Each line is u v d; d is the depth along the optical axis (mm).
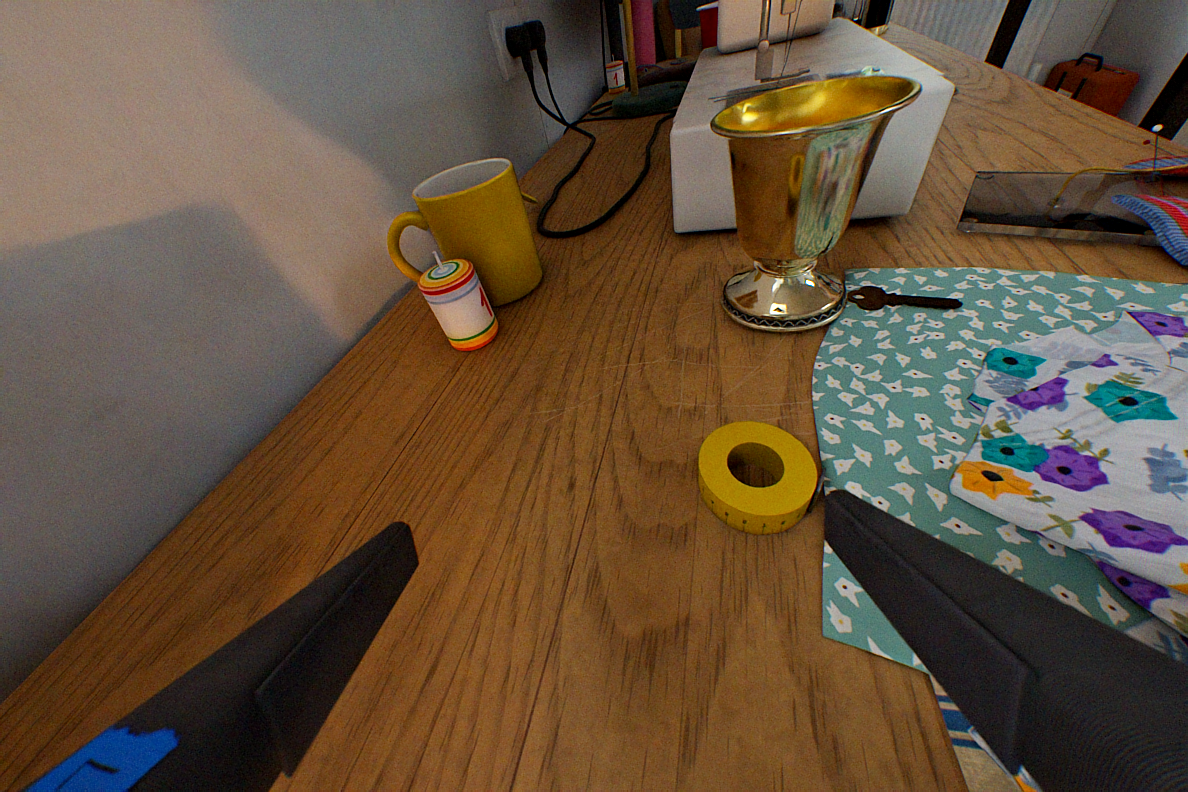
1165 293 197
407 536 93
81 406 220
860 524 73
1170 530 115
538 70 716
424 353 305
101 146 222
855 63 313
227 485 246
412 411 259
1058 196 256
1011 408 161
